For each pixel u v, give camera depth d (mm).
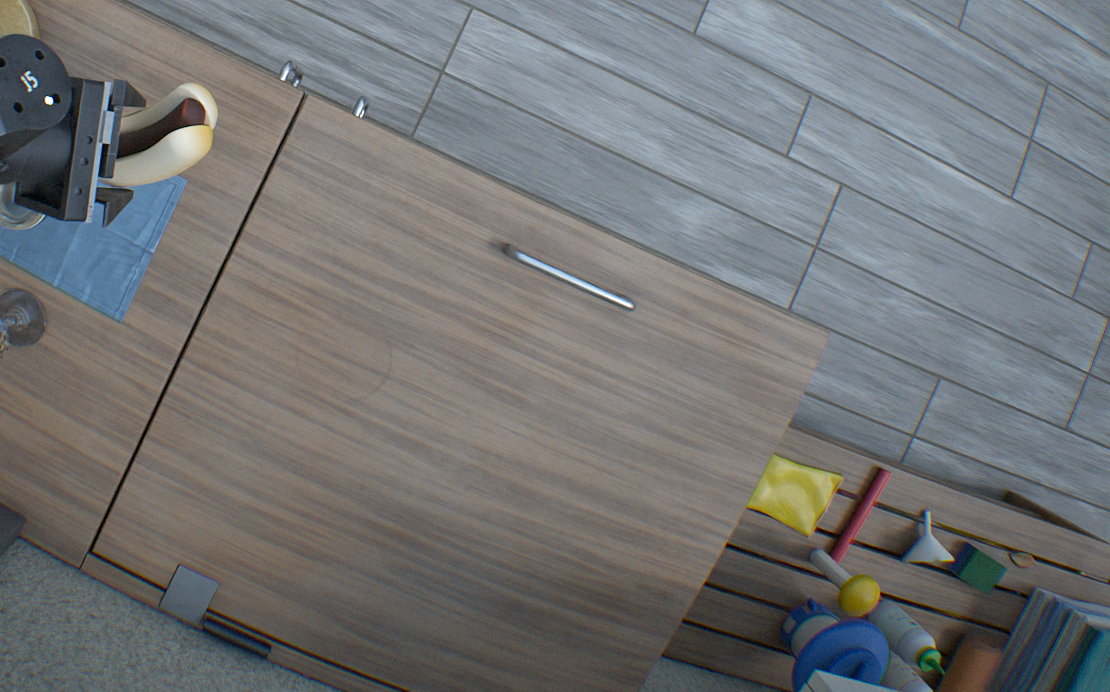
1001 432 1698
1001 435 1697
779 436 891
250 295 908
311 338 903
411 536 879
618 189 1762
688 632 1235
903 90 1786
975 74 1791
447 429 893
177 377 897
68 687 676
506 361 901
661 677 1159
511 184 1763
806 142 1773
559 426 893
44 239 911
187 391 895
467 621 867
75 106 582
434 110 1778
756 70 1790
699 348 903
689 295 909
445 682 858
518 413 895
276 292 908
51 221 913
